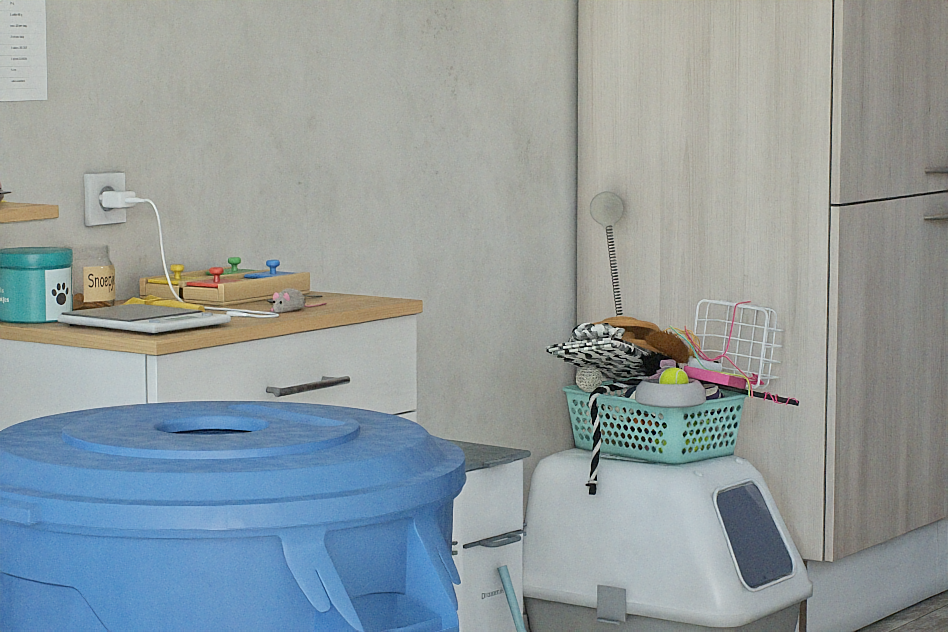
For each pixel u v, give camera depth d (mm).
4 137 3561
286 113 4088
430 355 4477
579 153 4826
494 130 4597
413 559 2622
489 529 4277
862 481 4668
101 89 3720
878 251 4656
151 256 3838
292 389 3472
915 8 4717
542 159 4739
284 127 4086
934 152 4835
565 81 4788
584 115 4810
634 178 4757
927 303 4857
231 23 3957
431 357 4480
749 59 4583
